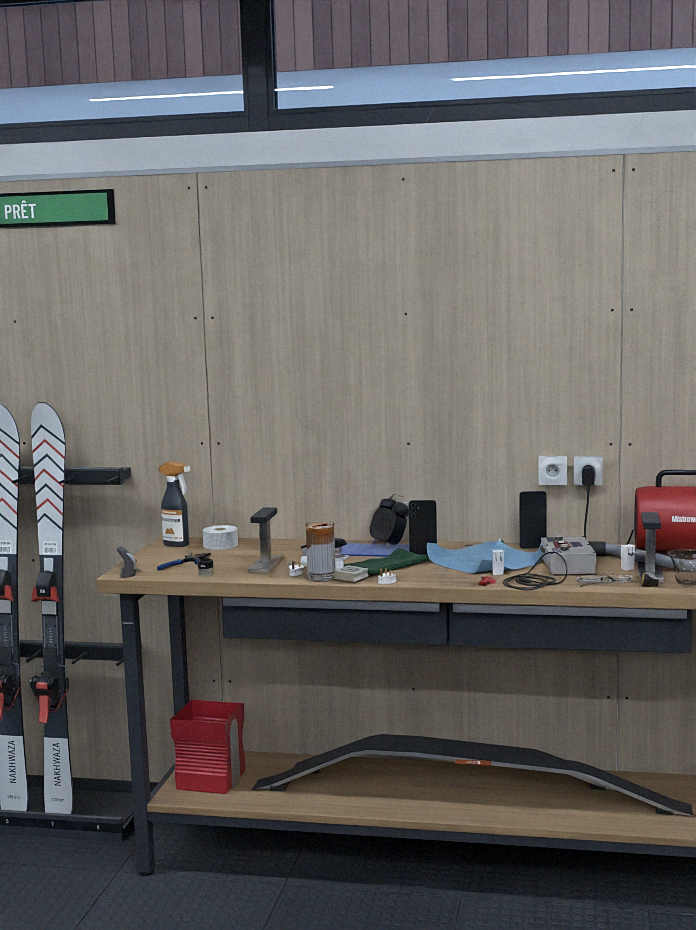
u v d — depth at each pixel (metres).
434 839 3.232
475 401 3.436
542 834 3.169
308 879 3.374
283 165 3.418
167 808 3.368
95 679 3.827
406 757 3.672
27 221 3.588
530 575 3.115
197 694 3.768
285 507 3.603
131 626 3.285
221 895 3.302
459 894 3.273
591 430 3.388
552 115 3.338
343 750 3.425
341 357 3.488
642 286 3.292
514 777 3.488
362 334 3.464
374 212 3.395
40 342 3.658
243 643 3.707
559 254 3.319
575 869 3.388
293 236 3.452
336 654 3.655
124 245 3.553
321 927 3.130
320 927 3.130
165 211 3.511
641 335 3.316
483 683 3.582
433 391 3.454
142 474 3.671
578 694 3.533
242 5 3.454
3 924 3.187
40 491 3.627
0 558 3.646
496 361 3.405
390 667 3.629
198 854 3.535
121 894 3.322
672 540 3.202
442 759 3.325
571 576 3.107
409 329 3.436
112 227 3.550
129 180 3.515
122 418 3.651
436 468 3.493
